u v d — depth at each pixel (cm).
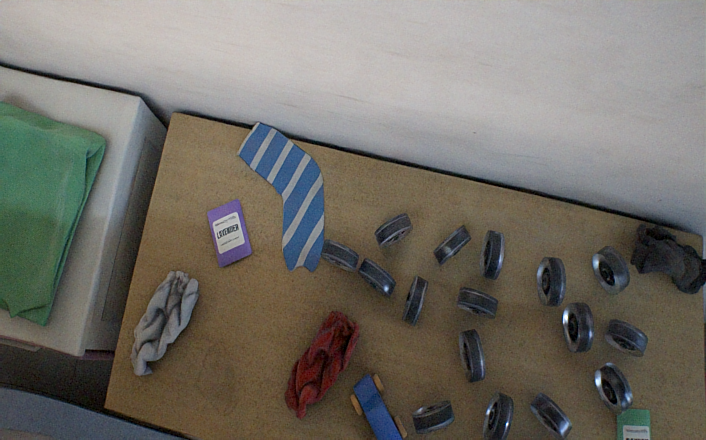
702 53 50.3
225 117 98.6
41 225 87.3
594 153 76.4
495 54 59.8
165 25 71.3
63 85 95.1
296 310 89.5
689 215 88.4
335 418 85.5
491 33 56.4
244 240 91.1
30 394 146.8
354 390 83.8
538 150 80.1
